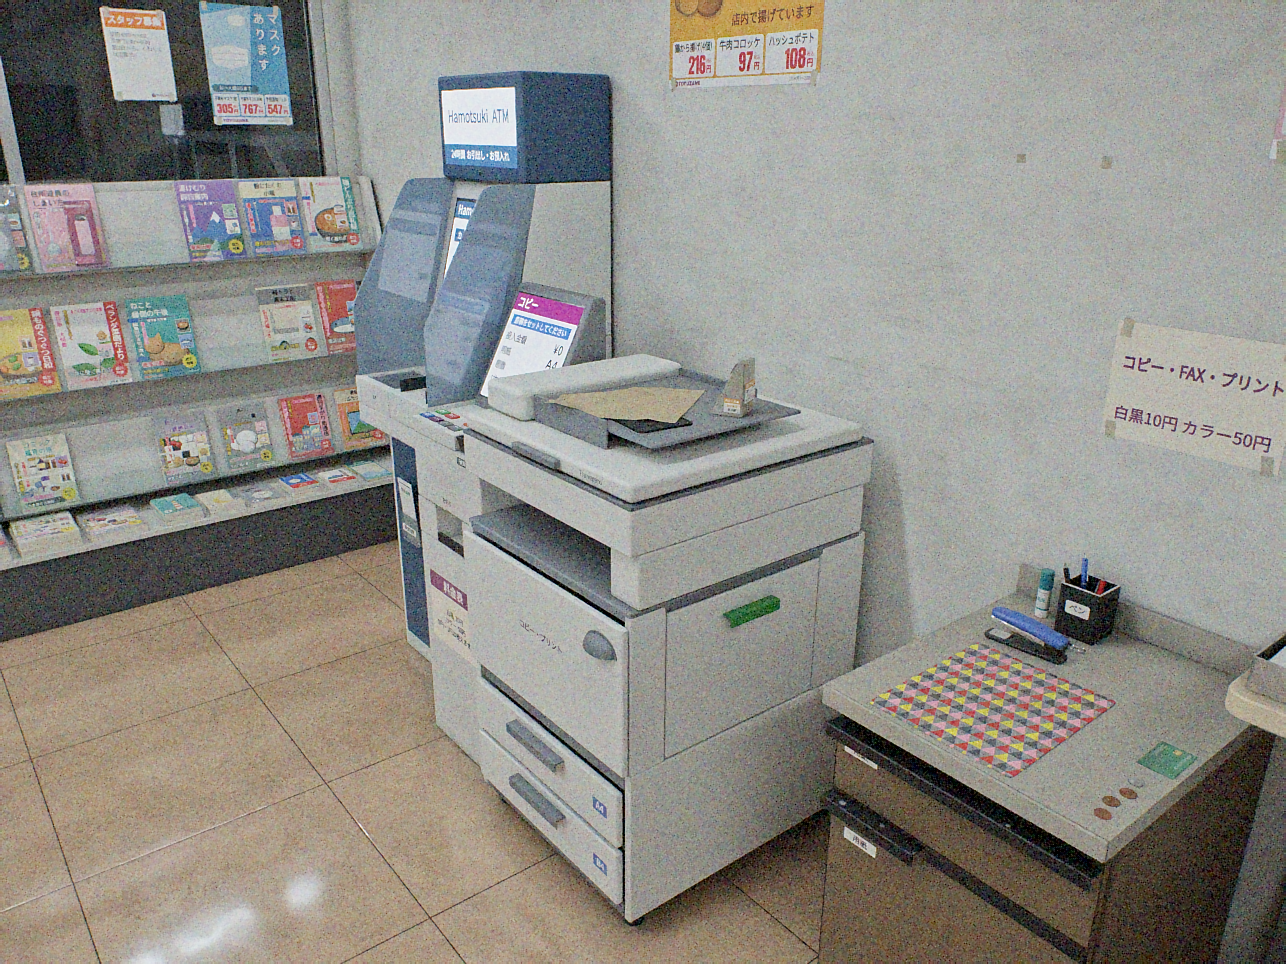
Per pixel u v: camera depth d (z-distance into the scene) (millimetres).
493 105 2651
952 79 1909
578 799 2119
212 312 3790
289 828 2446
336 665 3185
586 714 2014
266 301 3900
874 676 1705
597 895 2237
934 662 1751
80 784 2606
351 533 4017
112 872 2300
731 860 2260
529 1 2937
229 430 3888
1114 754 1495
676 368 2365
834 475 2111
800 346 2367
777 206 2332
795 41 2188
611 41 2681
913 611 2262
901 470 2205
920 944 1675
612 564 1890
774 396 2472
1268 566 1641
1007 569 2041
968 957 1595
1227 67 1537
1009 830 1437
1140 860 1415
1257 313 1576
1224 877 1726
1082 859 1379
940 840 1590
